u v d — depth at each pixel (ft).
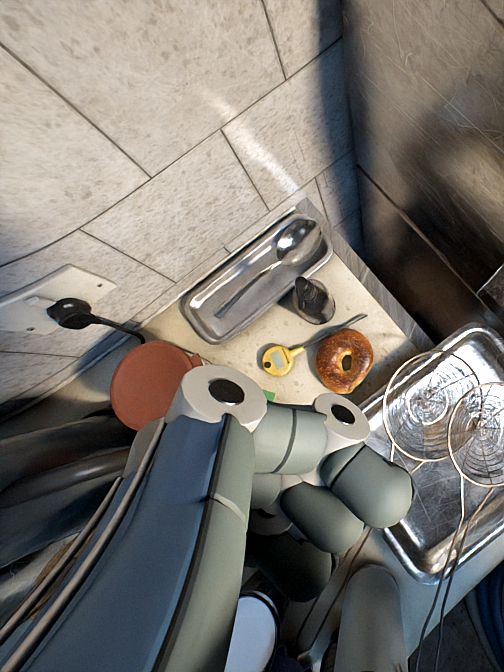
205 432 0.301
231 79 1.285
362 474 0.389
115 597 0.198
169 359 1.671
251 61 1.284
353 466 0.393
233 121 1.423
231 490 0.263
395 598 1.549
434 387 1.910
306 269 2.082
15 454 1.381
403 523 1.799
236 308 2.071
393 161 1.745
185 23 1.110
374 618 1.337
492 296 1.973
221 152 1.507
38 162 1.157
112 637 0.187
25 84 1.048
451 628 4.252
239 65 1.267
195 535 0.222
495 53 0.909
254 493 0.426
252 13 1.192
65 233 1.353
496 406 1.871
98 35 1.043
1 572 1.735
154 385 1.652
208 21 1.136
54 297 1.503
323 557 0.471
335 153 2.029
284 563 0.457
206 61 1.195
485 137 1.116
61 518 1.468
